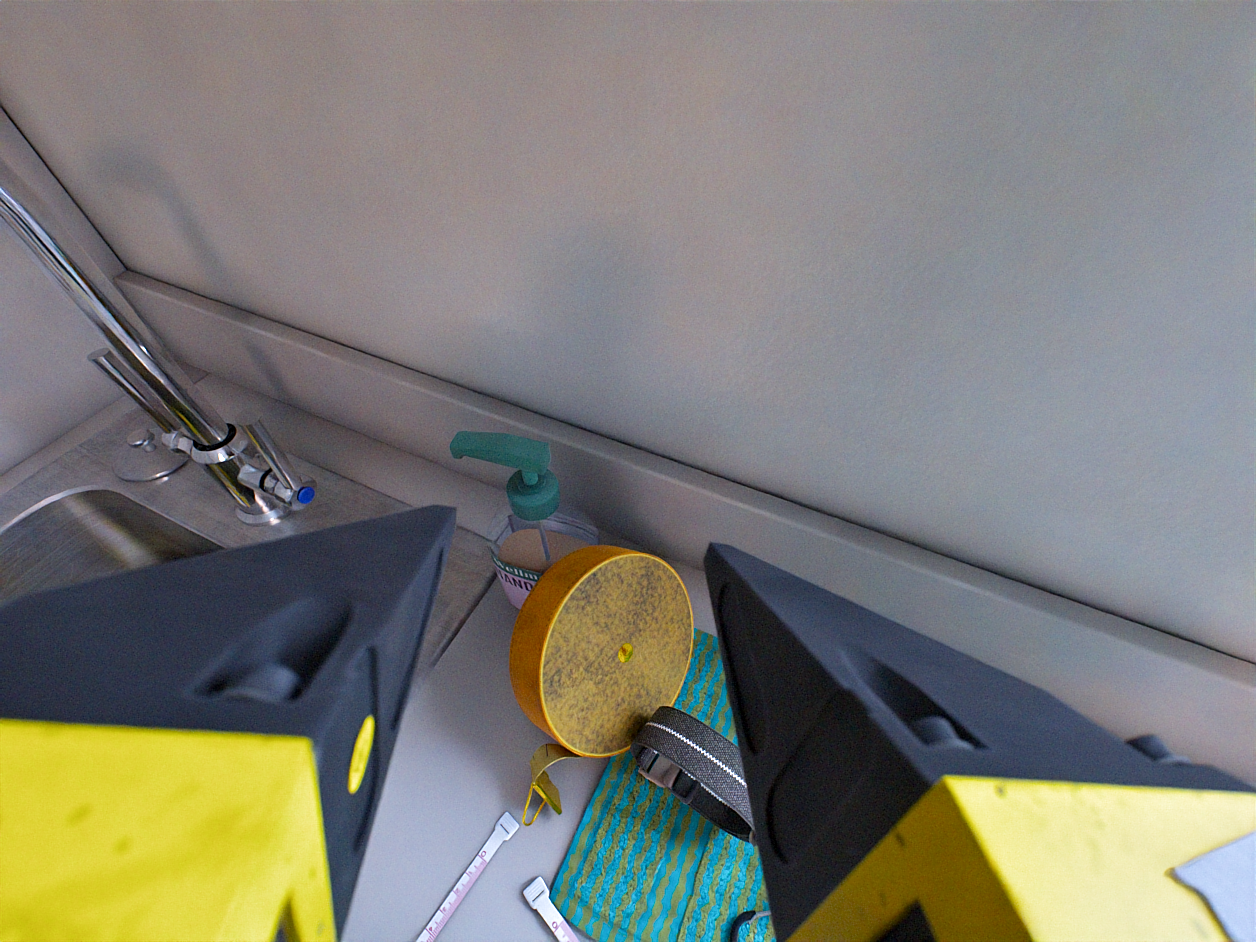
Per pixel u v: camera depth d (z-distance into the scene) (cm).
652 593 33.3
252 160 34.7
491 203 29.1
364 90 27.5
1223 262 18.0
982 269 21.3
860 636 7.6
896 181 20.4
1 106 42.7
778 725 7.3
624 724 32.2
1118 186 17.8
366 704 5.5
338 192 33.4
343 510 46.7
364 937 29.2
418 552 7.6
